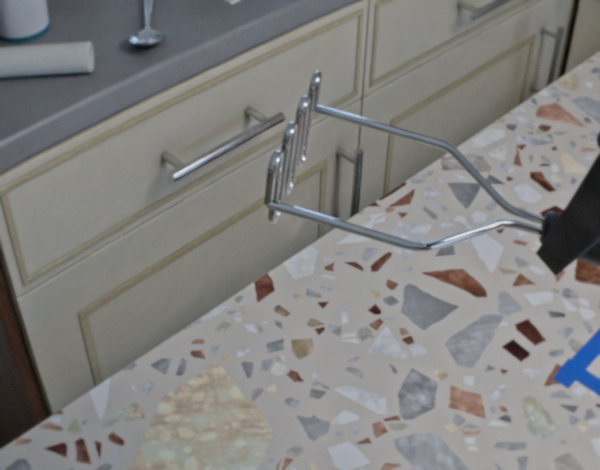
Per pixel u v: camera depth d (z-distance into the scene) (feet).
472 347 2.757
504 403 2.586
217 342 2.752
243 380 2.638
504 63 4.846
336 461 2.422
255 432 2.492
